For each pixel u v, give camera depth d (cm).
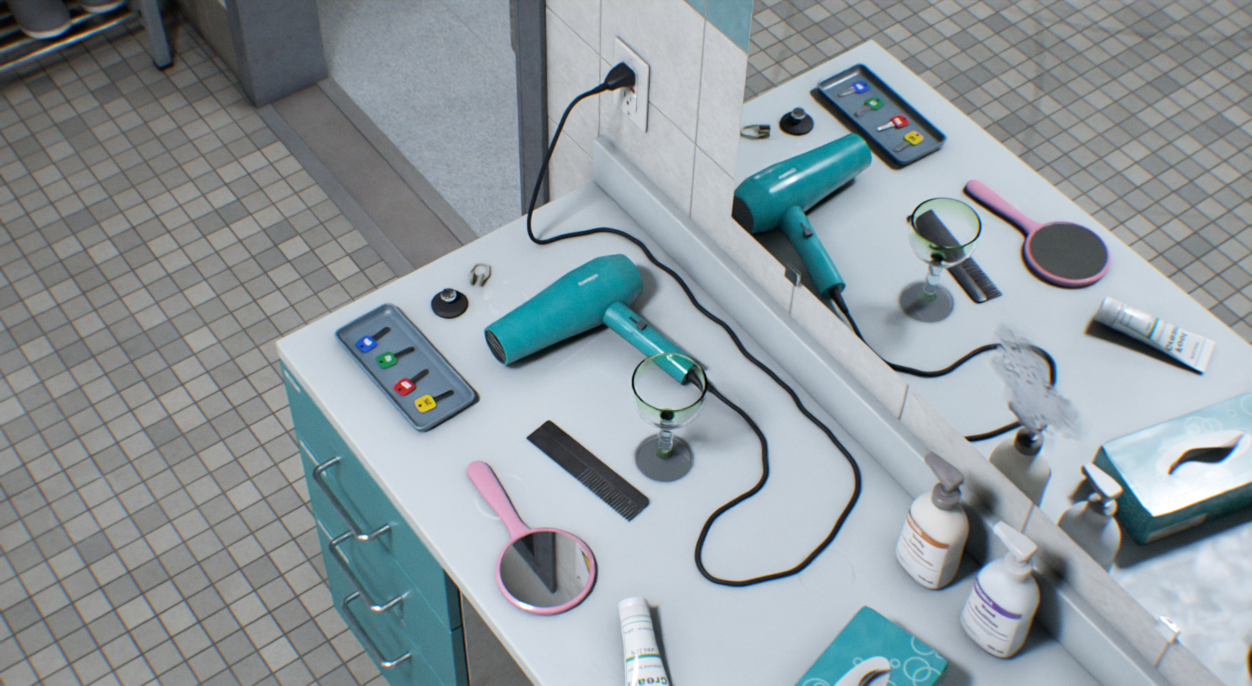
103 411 308.5
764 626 191.8
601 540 198.7
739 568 196.6
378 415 209.8
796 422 210.1
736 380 214.2
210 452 303.1
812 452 207.3
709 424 209.7
